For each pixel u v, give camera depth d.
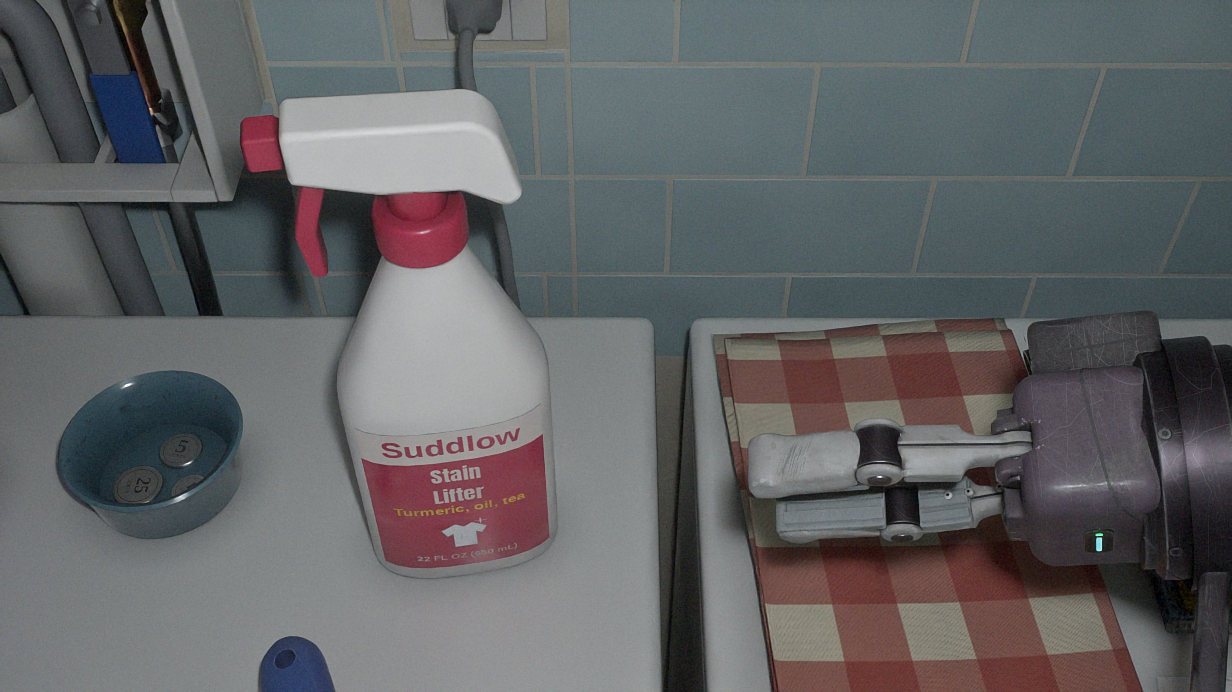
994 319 0.667
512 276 0.702
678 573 0.844
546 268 0.803
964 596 0.555
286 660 0.546
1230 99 0.707
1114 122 0.719
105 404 0.636
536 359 0.526
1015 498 0.361
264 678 0.535
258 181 0.753
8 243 0.704
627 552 0.614
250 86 0.677
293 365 0.695
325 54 0.688
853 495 0.404
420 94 0.444
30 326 0.714
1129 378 0.348
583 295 0.821
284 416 0.671
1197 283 0.811
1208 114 0.715
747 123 0.720
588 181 0.752
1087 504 0.340
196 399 0.648
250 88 0.677
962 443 0.358
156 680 0.569
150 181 0.647
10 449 0.656
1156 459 0.336
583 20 0.672
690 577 0.703
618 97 0.708
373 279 0.495
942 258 0.796
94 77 0.619
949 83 0.700
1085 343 0.370
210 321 0.717
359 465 0.548
